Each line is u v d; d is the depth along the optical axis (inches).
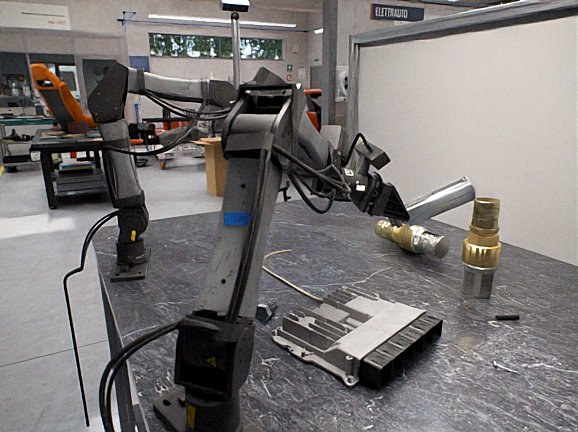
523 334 29.44
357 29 144.78
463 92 48.84
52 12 450.95
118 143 37.17
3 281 124.18
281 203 64.16
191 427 20.03
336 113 149.05
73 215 189.89
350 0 141.02
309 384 24.59
